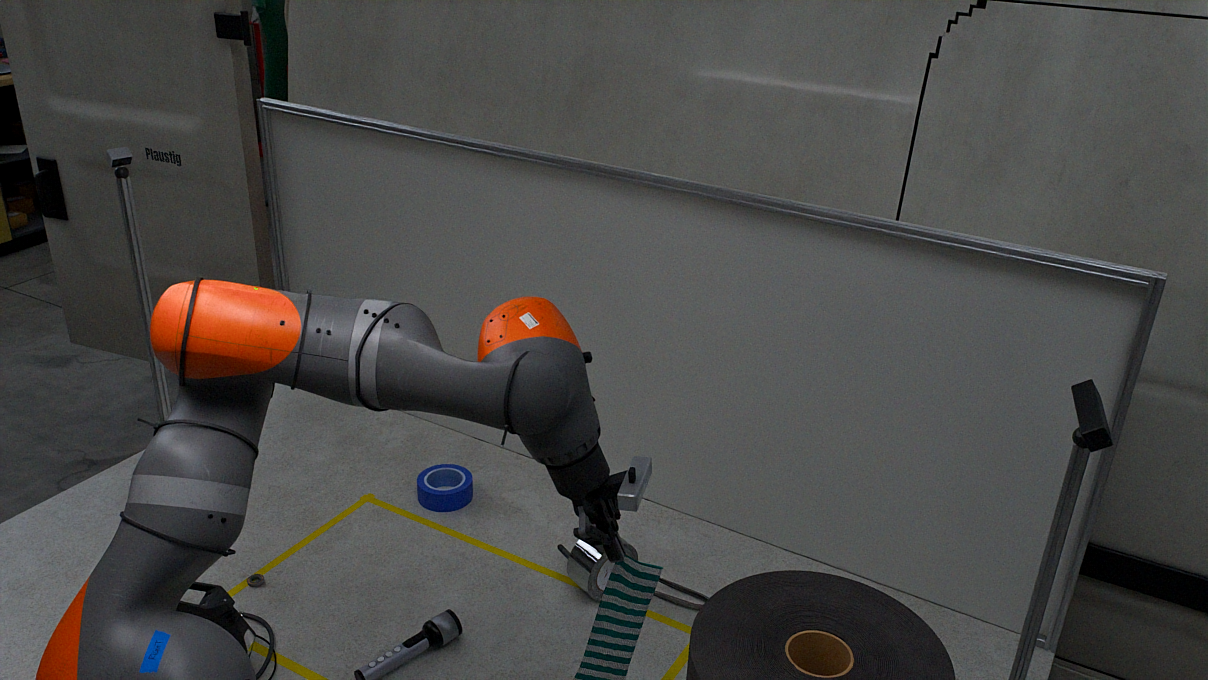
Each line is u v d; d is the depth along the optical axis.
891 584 1.970
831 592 1.343
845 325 1.821
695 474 2.121
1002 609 1.866
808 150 1.912
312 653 1.768
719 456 2.072
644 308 2.034
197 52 2.556
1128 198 1.678
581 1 2.070
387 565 1.989
